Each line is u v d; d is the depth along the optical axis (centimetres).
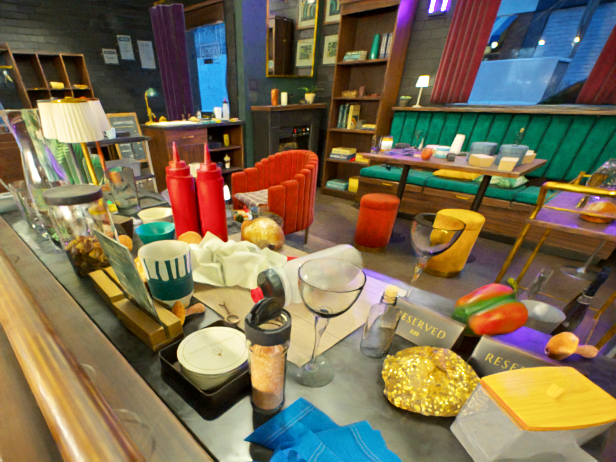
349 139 420.5
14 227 87.0
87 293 57.5
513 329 41.7
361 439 31.7
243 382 37.3
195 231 68.0
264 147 390.9
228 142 391.7
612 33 234.1
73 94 481.8
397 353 41.6
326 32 385.2
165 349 40.5
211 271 60.0
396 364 38.3
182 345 40.0
